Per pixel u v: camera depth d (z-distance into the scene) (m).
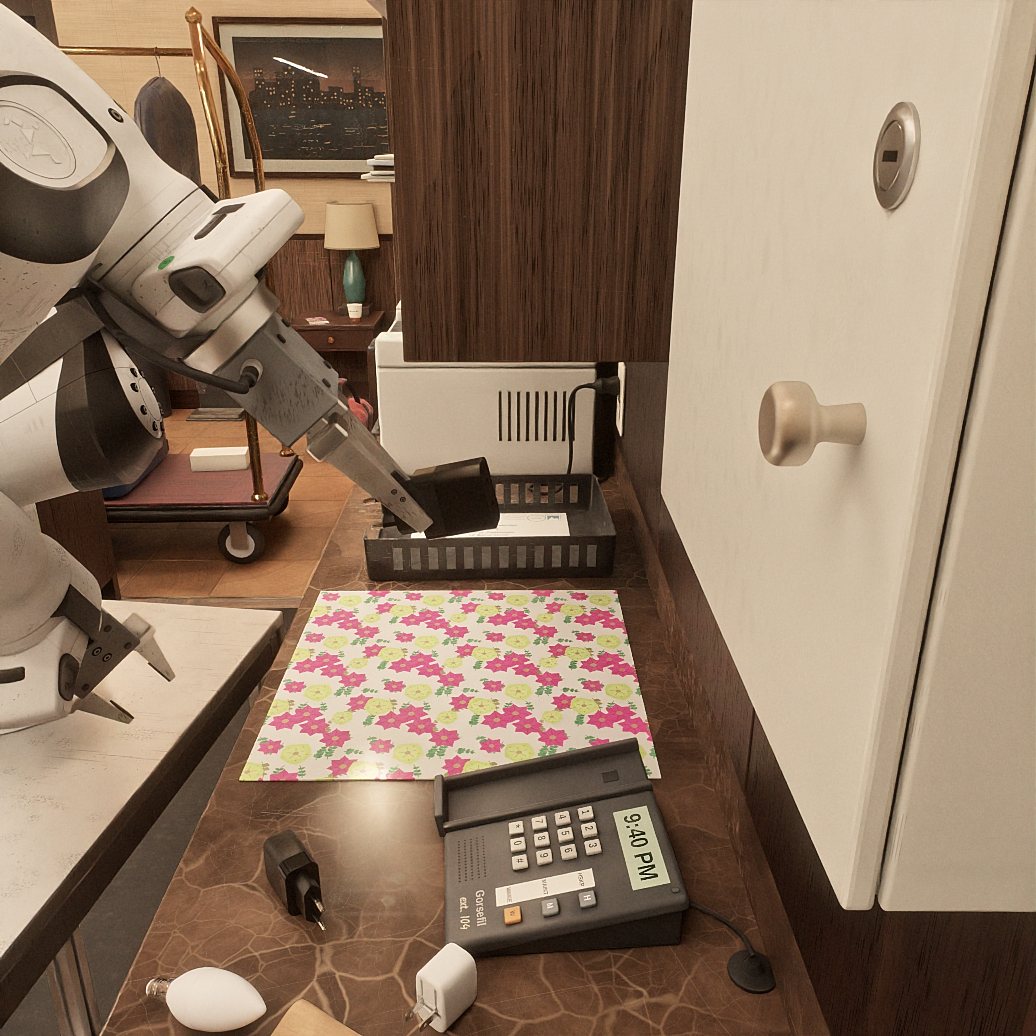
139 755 0.882
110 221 0.429
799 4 0.317
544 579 1.272
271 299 0.522
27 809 0.811
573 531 1.421
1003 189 0.201
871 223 0.253
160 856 2.036
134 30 4.767
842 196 0.275
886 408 0.242
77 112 0.428
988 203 0.202
